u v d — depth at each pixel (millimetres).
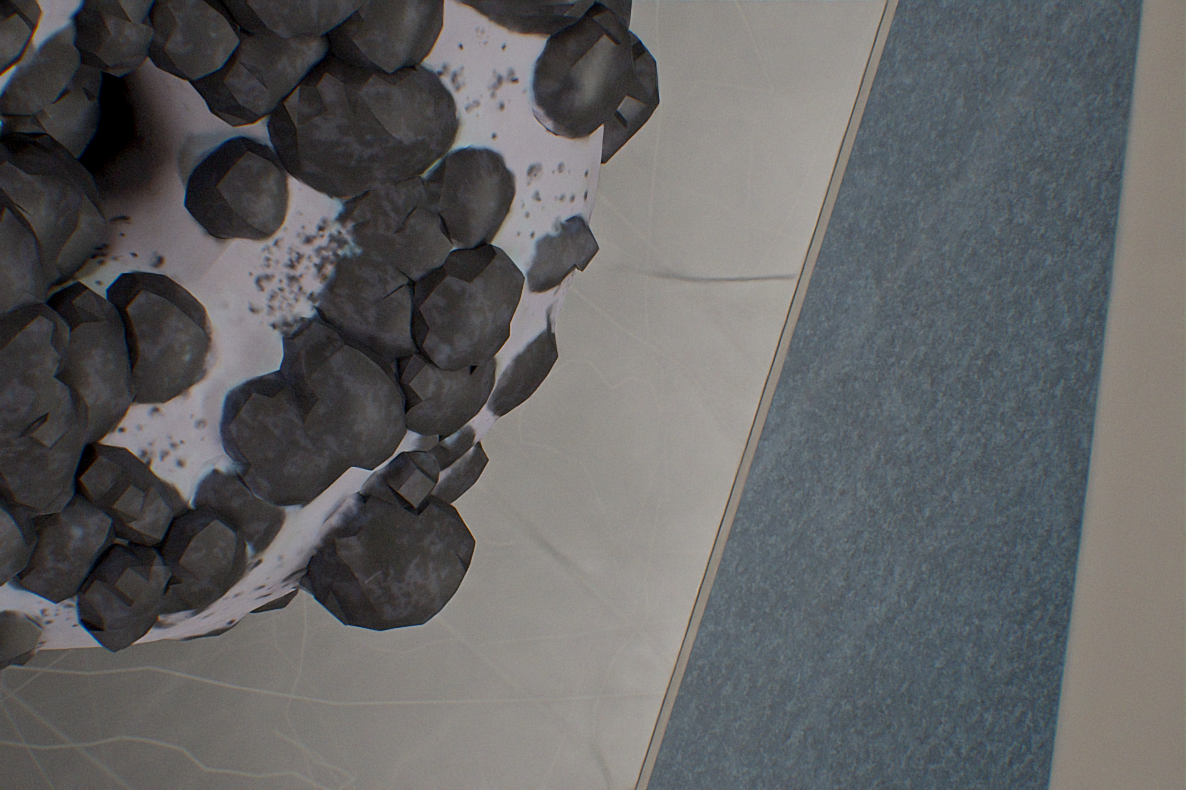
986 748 1460
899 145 1324
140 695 230
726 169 243
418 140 190
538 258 200
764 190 246
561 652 249
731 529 1338
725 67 241
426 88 189
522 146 197
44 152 186
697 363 248
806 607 1374
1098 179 1390
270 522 196
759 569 1353
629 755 256
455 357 196
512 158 196
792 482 1348
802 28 243
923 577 1405
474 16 192
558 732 251
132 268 193
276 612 234
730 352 249
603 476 246
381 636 239
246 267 193
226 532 192
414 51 187
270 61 186
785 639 1373
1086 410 1429
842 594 1383
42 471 183
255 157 191
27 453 182
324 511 199
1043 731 1477
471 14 192
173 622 200
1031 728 1472
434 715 244
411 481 200
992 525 1419
